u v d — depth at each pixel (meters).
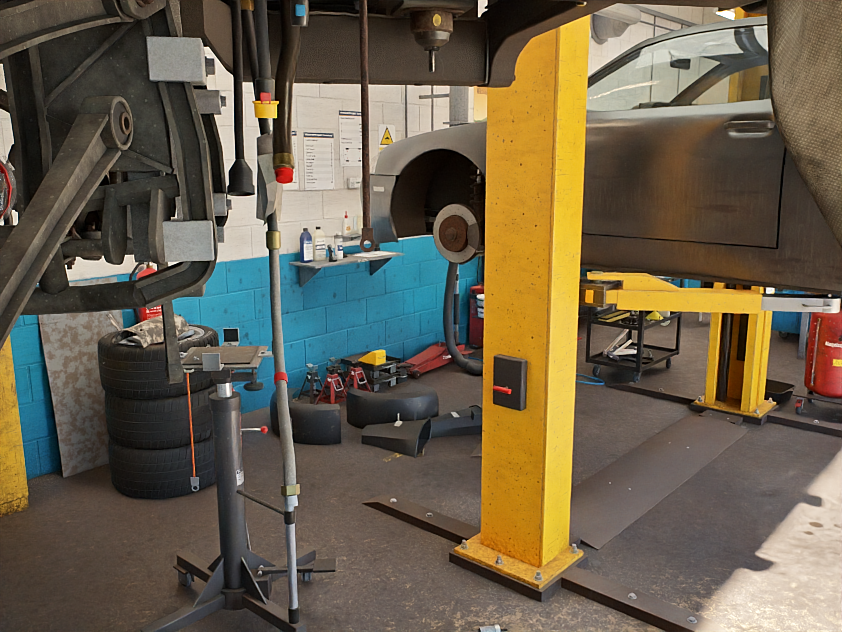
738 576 3.369
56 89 0.779
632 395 5.900
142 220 0.856
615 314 6.437
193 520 3.900
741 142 3.058
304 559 3.264
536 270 3.074
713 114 3.160
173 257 0.827
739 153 3.064
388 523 3.862
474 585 3.304
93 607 3.151
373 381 5.892
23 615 3.098
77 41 0.782
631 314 6.578
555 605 3.156
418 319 6.835
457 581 3.335
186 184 0.828
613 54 8.844
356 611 3.118
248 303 5.403
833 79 0.487
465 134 3.973
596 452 4.774
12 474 3.951
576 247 3.176
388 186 4.346
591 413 5.493
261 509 4.019
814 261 2.952
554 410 3.188
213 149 1.449
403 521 3.883
